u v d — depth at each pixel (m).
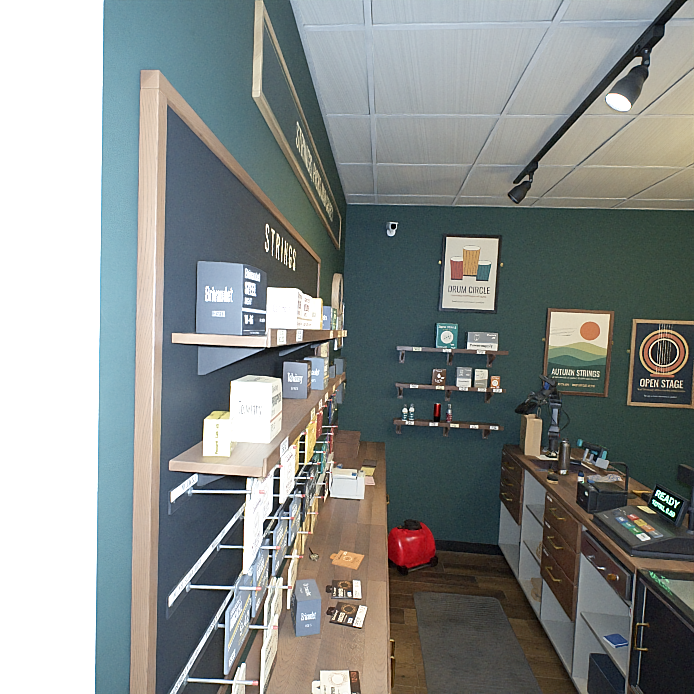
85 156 0.492
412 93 1.919
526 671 2.394
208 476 0.776
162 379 0.648
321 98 1.983
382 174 2.924
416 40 1.569
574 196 3.214
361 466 3.023
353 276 3.664
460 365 3.625
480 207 3.551
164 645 0.693
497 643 2.602
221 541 0.918
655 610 1.647
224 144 0.902
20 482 0.423
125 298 0.581
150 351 0.604
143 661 0.627
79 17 0.473
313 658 1.246
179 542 0.730
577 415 3.565
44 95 0.430
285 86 1.333
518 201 2.642
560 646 2.456
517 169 2.738
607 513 2.120
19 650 0.431
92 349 0.519
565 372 3.547
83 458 0.512
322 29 1.527
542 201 3.359
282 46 1.329
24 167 0.411
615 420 3.541
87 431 0.517
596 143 2.333
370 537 1.990
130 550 0.621
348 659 1.248
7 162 0.403
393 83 1.847
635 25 1.444
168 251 0.648
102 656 0.567
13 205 0.405
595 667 2.082
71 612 0.504
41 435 0.447
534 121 2.121
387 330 3.662
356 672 1.193
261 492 0.737
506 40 1.550
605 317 3.500
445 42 1.574
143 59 0.597
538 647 2.592
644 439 3.529
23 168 0.410
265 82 1.123
